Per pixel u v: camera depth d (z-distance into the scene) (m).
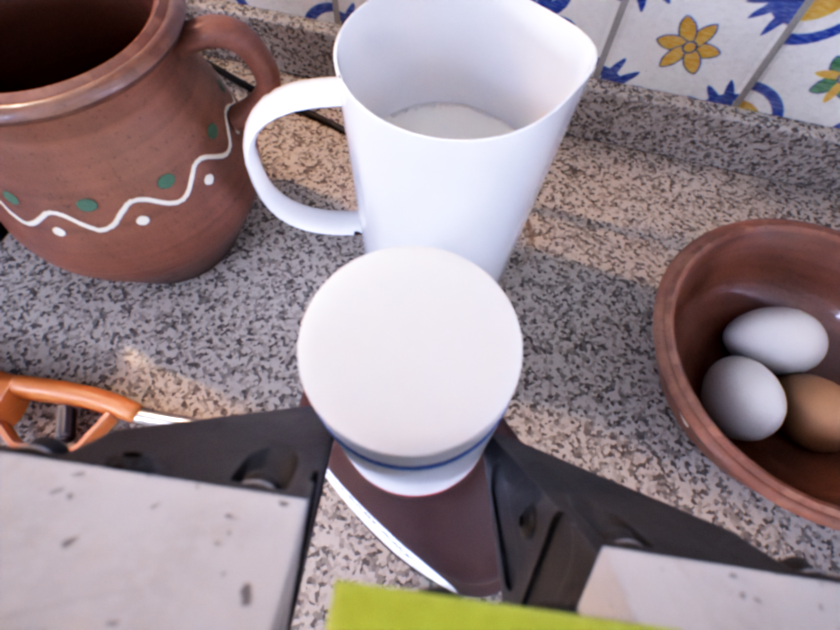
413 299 0.095
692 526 0.085
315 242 0.385
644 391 0.339
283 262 0.377
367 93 0.268
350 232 0.311
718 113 0.389
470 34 0.262
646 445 0.323
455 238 0.253
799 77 0.362
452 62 0.277
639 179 0.422
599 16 0.363
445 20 0.256
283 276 0.371
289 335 0.350
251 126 0.236
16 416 0.316
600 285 0.375
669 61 0.377
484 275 0.098
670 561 0.065
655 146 0.426
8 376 0.311
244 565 0.052
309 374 0.090
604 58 0.388
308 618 0.276
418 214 0.238
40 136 0.227
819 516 0.240
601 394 0.337
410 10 0.248
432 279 0.097
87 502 0.055
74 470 0.059
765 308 0.326
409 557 0.182
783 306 0.343
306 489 0.069
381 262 0.099
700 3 0.339
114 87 0.217
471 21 0.256
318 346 0.092
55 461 0.060
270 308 0.359
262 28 0.431
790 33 0.339
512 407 0.332
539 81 0.259
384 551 0.292
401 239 0.263
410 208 0.236
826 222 0.407
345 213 0.315
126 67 0.219
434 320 0.094
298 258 0.378
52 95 0.211
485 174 0.213
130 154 0.249
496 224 0.253
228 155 0.293
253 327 0.352
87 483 0.058
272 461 0.083
